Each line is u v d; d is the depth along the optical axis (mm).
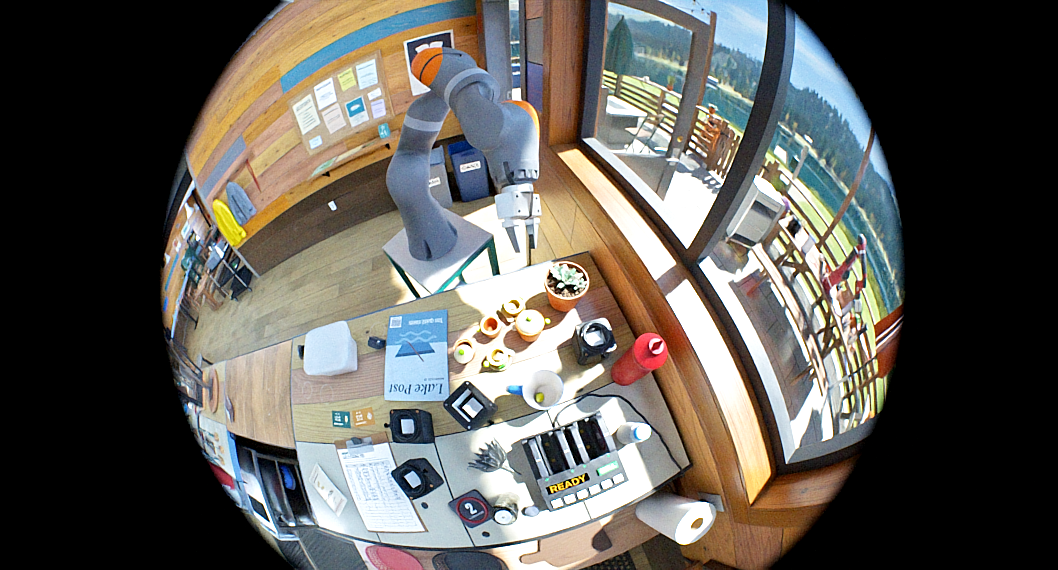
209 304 1480
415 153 739
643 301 615
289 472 627
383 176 2246
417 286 2034
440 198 2460
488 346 671
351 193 2198
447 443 512
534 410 572
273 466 502
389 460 458
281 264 2245
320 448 427
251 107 604
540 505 421
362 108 1531
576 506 415
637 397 578
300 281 2071
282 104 918
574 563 371
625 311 725
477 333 692
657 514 369
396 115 1782
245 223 1457
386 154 2064
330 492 324
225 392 357
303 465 363
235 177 968
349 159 1712
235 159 828
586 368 633
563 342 677
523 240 2312
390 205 2572
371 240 2378
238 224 1338
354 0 506
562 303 666
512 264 2156
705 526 238
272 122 970
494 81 456
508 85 1660
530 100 923
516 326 632
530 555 392
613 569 688
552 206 1108
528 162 450
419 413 491
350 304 1918
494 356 637
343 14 581
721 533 232
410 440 445
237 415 331
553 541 428
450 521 377
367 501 361
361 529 289
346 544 567
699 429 431
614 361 640
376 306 1915
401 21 987
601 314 723
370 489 390
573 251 1021
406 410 490
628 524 452
